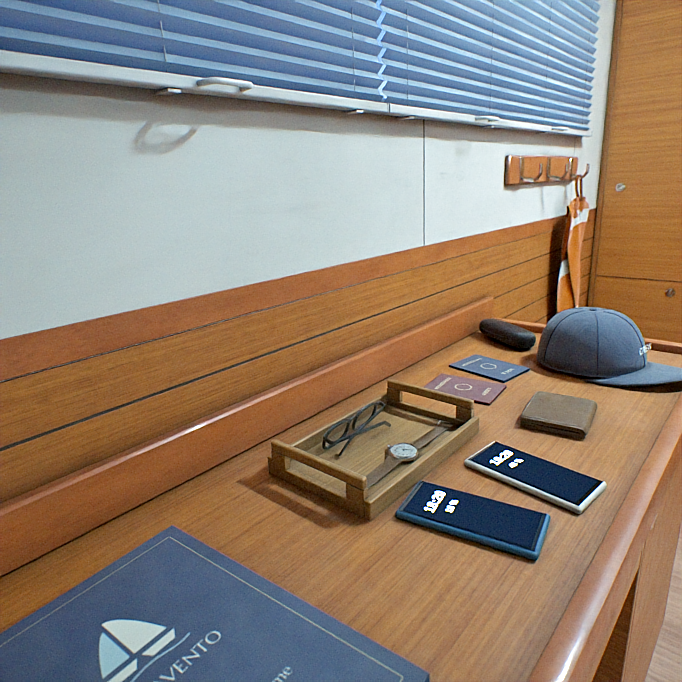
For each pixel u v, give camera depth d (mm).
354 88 774
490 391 875
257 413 727
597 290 1942
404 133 919
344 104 746
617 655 717
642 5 1634
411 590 465
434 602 451
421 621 432
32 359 510
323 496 604
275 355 765
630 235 1823
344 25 739
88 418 564
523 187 1354
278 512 585
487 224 1228
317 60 716
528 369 970
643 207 1775
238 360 712
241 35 608
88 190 526
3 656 401
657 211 1751
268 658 389
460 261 1155
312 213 776
